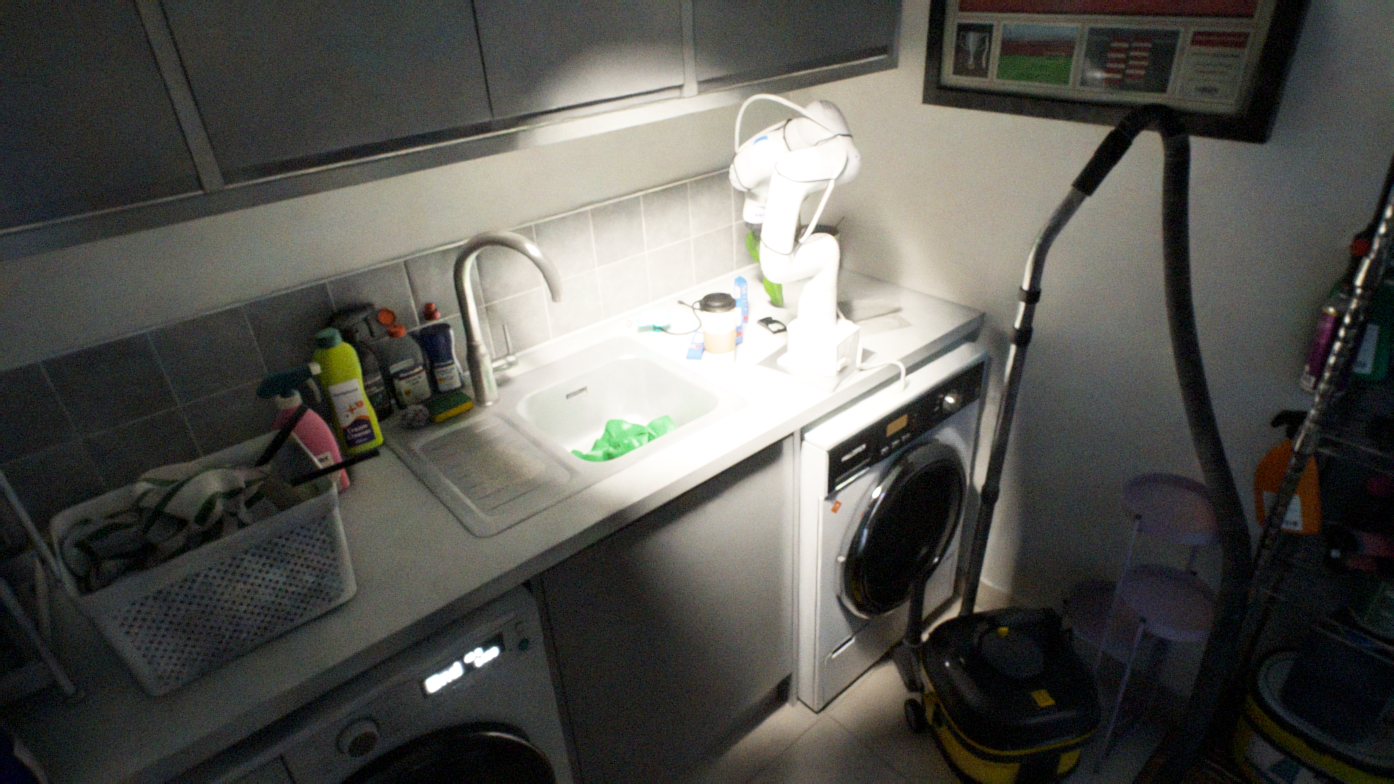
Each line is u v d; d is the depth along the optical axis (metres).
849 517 1.760
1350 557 1.366
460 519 1.319
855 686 2.078
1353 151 1.283
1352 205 1.309
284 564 1.070
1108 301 1.684
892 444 1.759
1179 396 1.641
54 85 0.893
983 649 1.749
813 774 1.866
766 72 1.601
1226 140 1.385
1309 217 1.360
